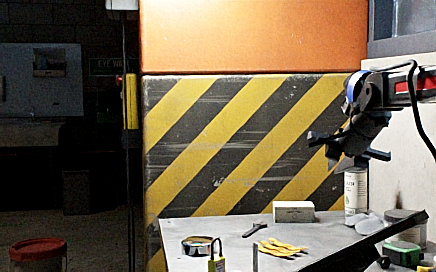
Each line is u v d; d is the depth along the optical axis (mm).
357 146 1093
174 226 1706
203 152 1910
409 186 1720
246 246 1489
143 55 1858
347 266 1061
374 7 1916
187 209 1917
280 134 1944
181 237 1584
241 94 1913
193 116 1895
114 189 5860
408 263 1311
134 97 2084
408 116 1714
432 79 835
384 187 1887
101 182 5835
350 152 1109
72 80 5708
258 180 1945
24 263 3368
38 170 5735
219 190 1928
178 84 1880
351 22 1950
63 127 5523
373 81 994
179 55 1873
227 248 1474
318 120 1960
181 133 1894
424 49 1589
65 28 5666
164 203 1904
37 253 3341
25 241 3593
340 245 1492
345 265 1063
